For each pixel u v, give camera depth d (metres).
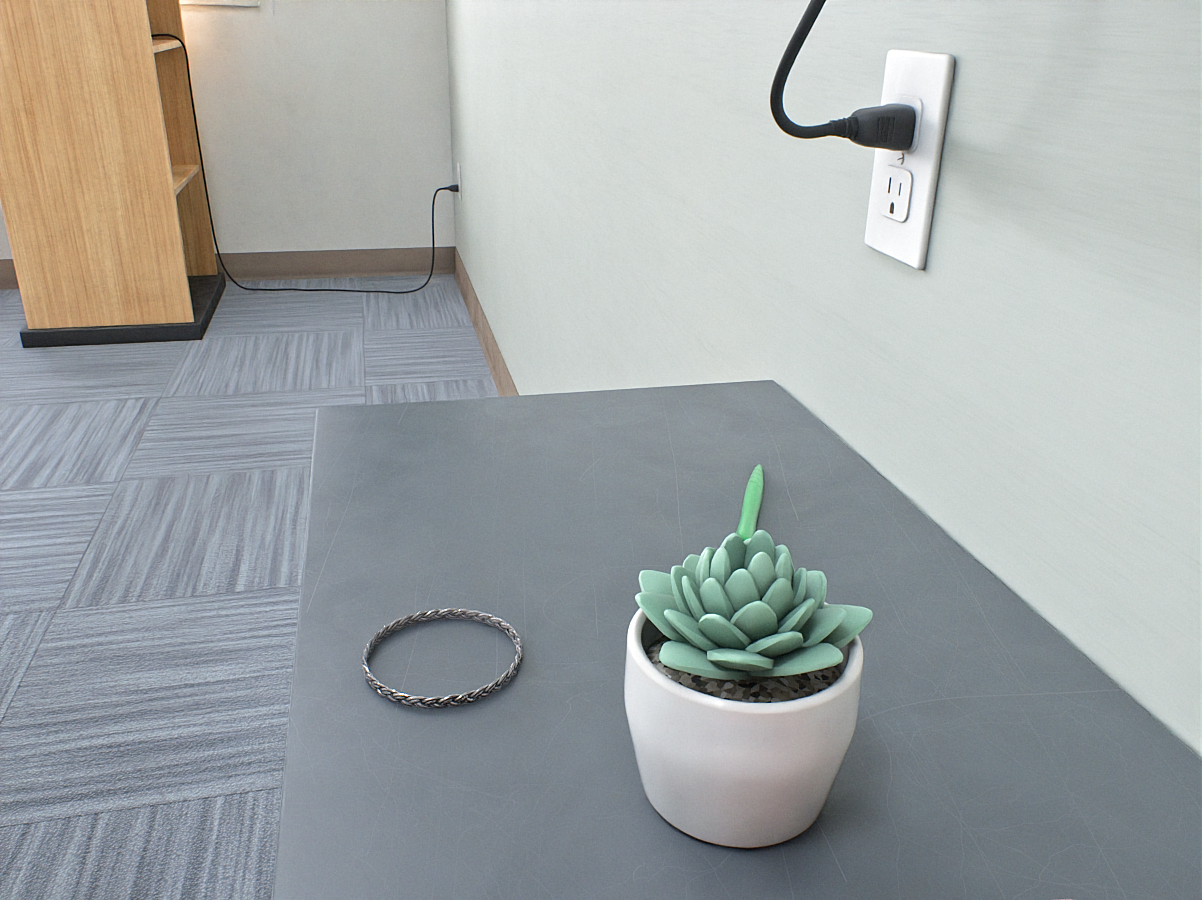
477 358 2.890
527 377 2.184
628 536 0.562
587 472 0.639
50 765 1.332
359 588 0.508
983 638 0.476
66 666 1.529
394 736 0.406
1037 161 0.479
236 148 3.488
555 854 0.351
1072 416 0.468
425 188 3.673
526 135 1.959
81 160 2.772
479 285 3.033
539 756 0.396
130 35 2.684
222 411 2.486
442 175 3.668
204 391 2.612
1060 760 0.399
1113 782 0.388
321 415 0.721
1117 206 0.431
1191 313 0.396
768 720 0.322
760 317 0.836
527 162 1.971
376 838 0.356
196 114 3.421
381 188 3.640
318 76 3.456
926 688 0.440
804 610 0.334
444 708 0.422
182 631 1.616
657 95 1.080
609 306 1.371
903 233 0.592
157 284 2.937
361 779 0.383
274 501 2.041
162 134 2.789
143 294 2.939
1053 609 0.492
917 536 0.567
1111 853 0.356
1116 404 0.440
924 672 0.450
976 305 0.536
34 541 1.878
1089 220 0.448
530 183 1.954
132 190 2.827
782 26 0.753
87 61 2.686
